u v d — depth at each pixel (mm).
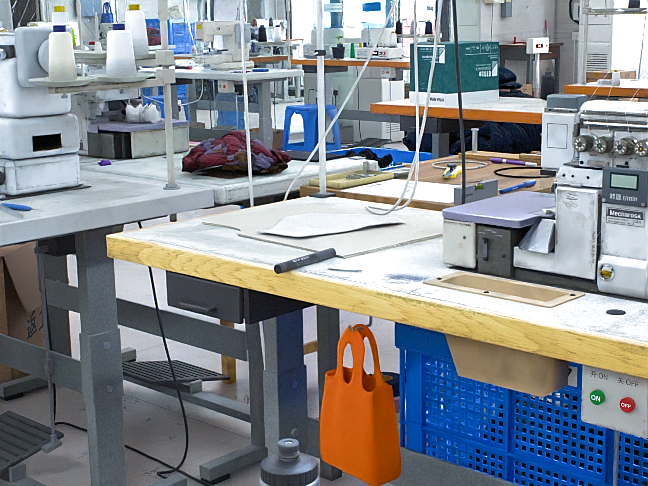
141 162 2940
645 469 1819
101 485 2506
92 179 2657
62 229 2211
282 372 2160
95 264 2417
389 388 1615
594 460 1883
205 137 7717
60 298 3386
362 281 1619
